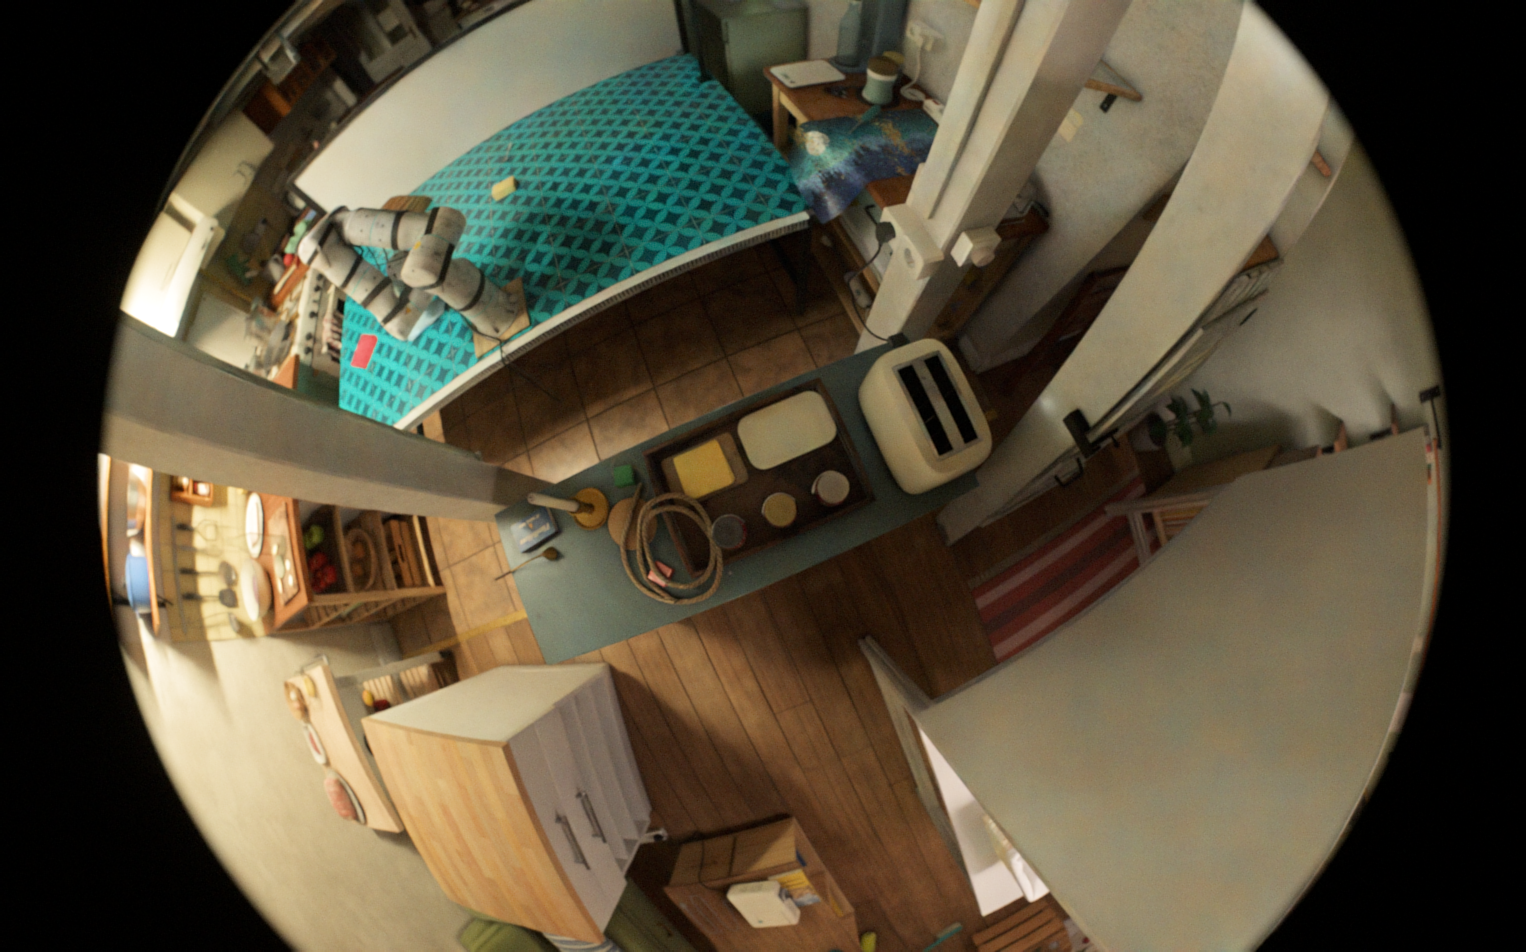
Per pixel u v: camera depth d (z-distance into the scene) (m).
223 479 0.237
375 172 1.000
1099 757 0.406
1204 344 0.436
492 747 0.767
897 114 1.052
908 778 1.597
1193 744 0.291
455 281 0.831
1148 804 0.263
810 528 0.880
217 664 0.436
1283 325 0.766
